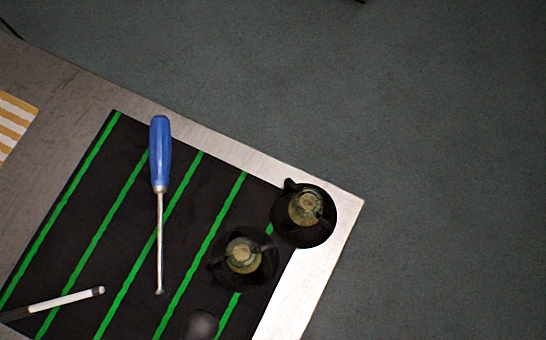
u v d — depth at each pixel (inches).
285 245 25.00
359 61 67.22
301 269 24.74
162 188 25.06
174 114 26.98
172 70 67.39
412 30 68.27
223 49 68.08
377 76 66.61
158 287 24.18
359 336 58.18
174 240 25.17
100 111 27.10
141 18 69.52
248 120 65.34
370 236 61.15
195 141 26.56
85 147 26.59
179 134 26.68
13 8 70.29
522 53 67.08
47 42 68.82
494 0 69.23
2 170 26.34
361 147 64.11
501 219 61.39
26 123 26.95
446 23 68.45
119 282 24.68
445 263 60.15
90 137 26.73
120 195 25.82
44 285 24.71
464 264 60.07
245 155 26.31
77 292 24.60
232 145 26.47
